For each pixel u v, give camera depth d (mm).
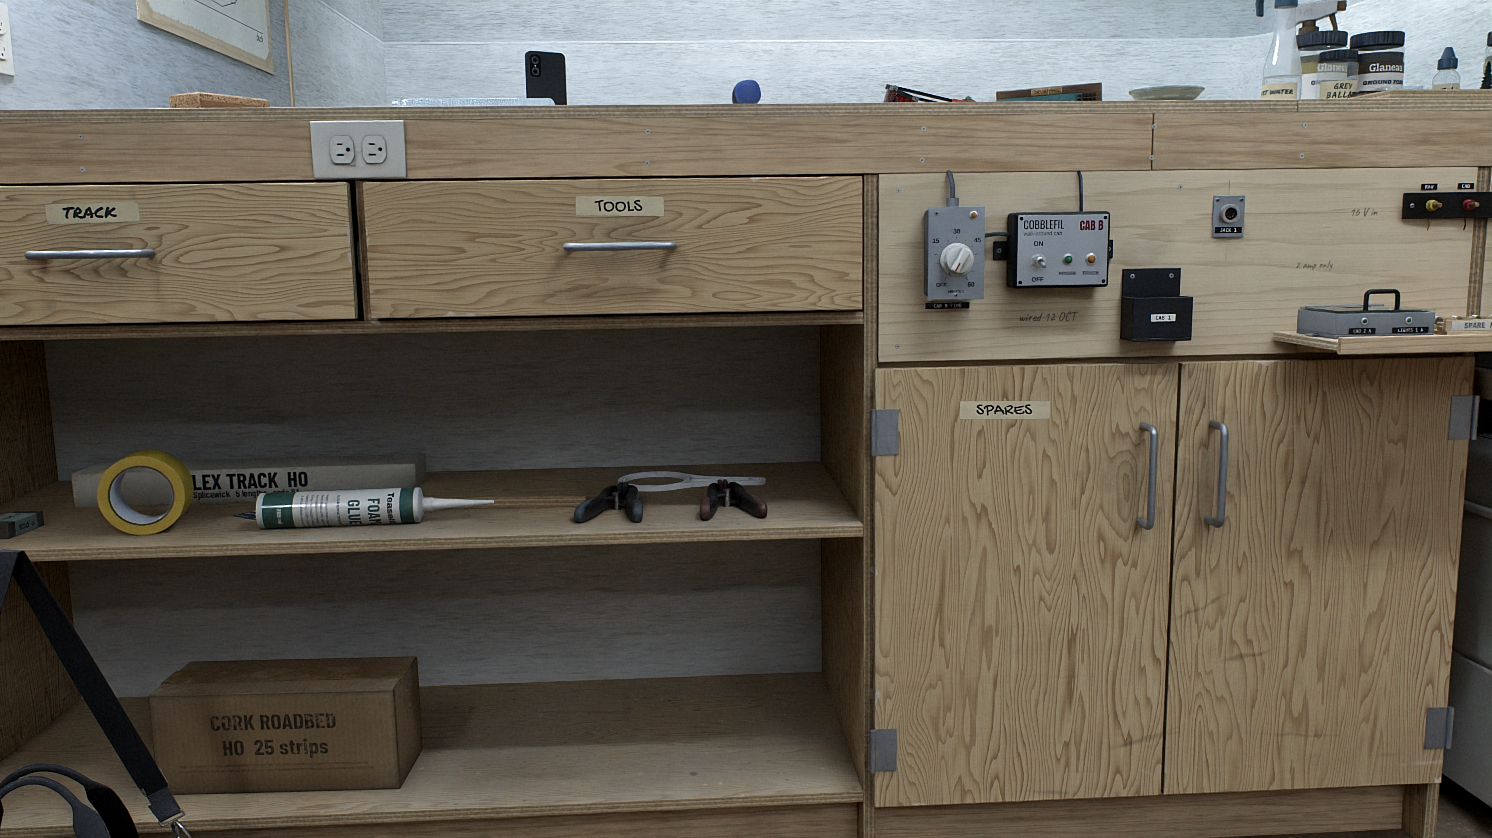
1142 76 4560
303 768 1628
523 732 1821
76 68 2115
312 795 1623
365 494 1582
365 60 4108
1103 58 4540
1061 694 1585
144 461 1544
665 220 1456
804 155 1470
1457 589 1751
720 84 4466
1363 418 1552
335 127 1426
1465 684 1738
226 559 1964
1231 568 1572
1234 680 1597
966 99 3872
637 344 1952
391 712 1619
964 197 1491
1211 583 1574
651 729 1825
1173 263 1520
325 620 1990
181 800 1614
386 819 1575
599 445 1974
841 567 1779
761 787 1627
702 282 1471
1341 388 1544
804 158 1471
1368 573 1585
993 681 1576
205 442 1932
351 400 1937
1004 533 1545
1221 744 1610
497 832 1637
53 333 1451
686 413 1974
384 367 1932
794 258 1473
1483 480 1688
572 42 4408
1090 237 1469
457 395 1946
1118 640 1578
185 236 1424
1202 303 1531
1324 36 1918
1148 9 4544
